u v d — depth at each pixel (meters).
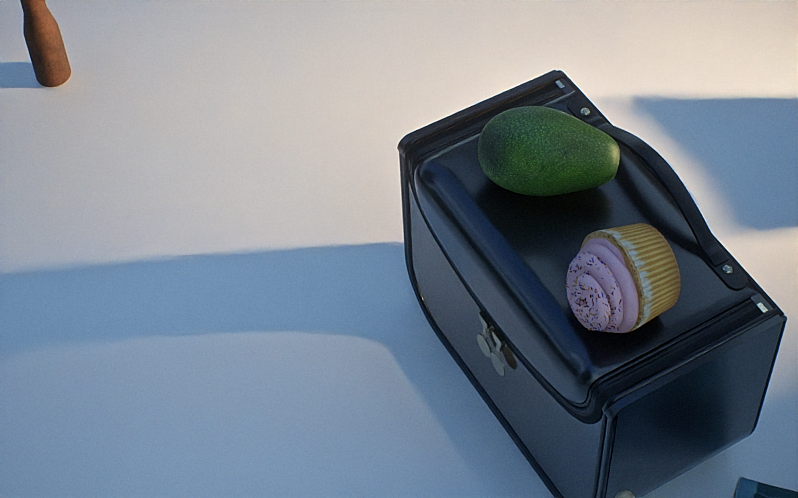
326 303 1.108
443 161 0.960
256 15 1.312
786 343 1.069
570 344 0.868
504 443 1.025
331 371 1.069
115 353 1.085
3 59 1.290
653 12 1.297
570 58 1.263
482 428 1.034
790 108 1.218
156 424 1.045
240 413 1.049
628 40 1.275
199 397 1.059
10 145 1.223
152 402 1.057
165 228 1.160
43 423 1.049
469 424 1.036
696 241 0.912
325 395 1.056
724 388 0.898
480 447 1.024
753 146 1.192
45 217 1.172
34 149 1.219
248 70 1.268
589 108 0.985
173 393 1.062
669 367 0.854
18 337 1.098
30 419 1.051
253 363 1.076
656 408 0.865
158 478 1.017
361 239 1.145
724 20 1.288
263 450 1.029
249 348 1.084
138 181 1.192
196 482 1.014
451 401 1.049
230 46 1.288
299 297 1.112
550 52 1.269
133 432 1.042
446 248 0.966
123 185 1.190
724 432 0.947
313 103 1.240
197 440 1.036
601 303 0.833
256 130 1.223
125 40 1.299
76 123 1.236
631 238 0.845
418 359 1.073
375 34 1.291
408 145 0.975
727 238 1.133
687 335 0.870
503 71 1.256
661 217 0.926
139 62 1.280
